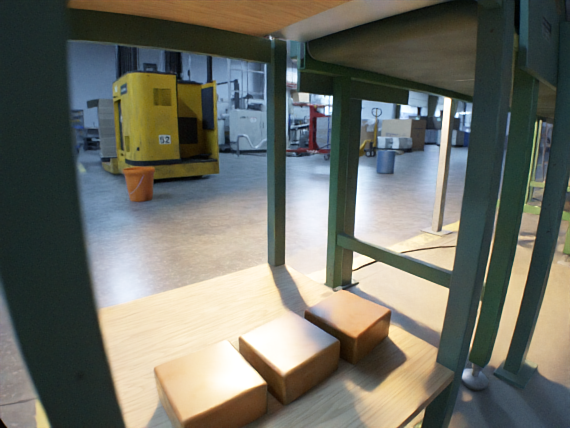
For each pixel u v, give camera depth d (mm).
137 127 3315
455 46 637
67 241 132
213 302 715
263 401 408
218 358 449
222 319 650
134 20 584
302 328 526
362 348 522
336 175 983
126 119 3446
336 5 555
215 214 2238
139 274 1275
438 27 548
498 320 661
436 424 533
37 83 114
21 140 114
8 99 108
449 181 4000
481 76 412
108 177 3986
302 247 1615
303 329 524
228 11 588
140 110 3278
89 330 143
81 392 144
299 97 22648
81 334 141
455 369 496
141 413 407
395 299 1114
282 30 709
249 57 755
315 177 4177
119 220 2047
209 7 564
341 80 915
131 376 477
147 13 578
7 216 115
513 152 585
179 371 418
